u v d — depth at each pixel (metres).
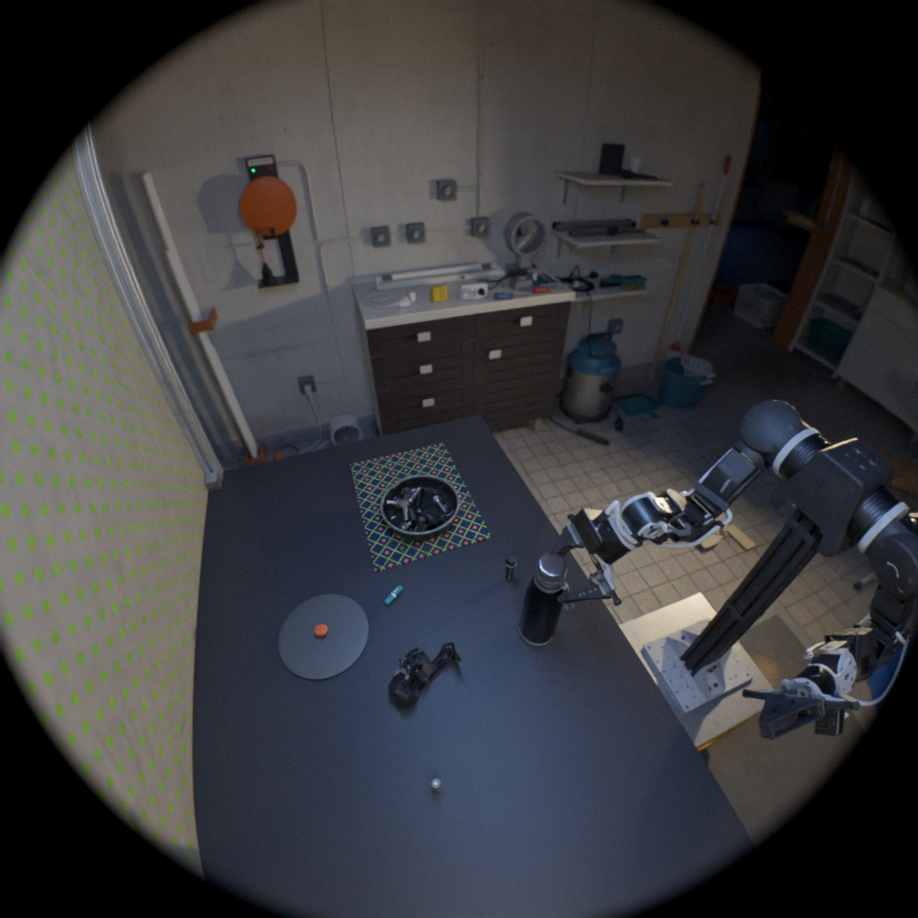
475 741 0.721
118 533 0.668
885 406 2.636
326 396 2.456
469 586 0.957
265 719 0.744
